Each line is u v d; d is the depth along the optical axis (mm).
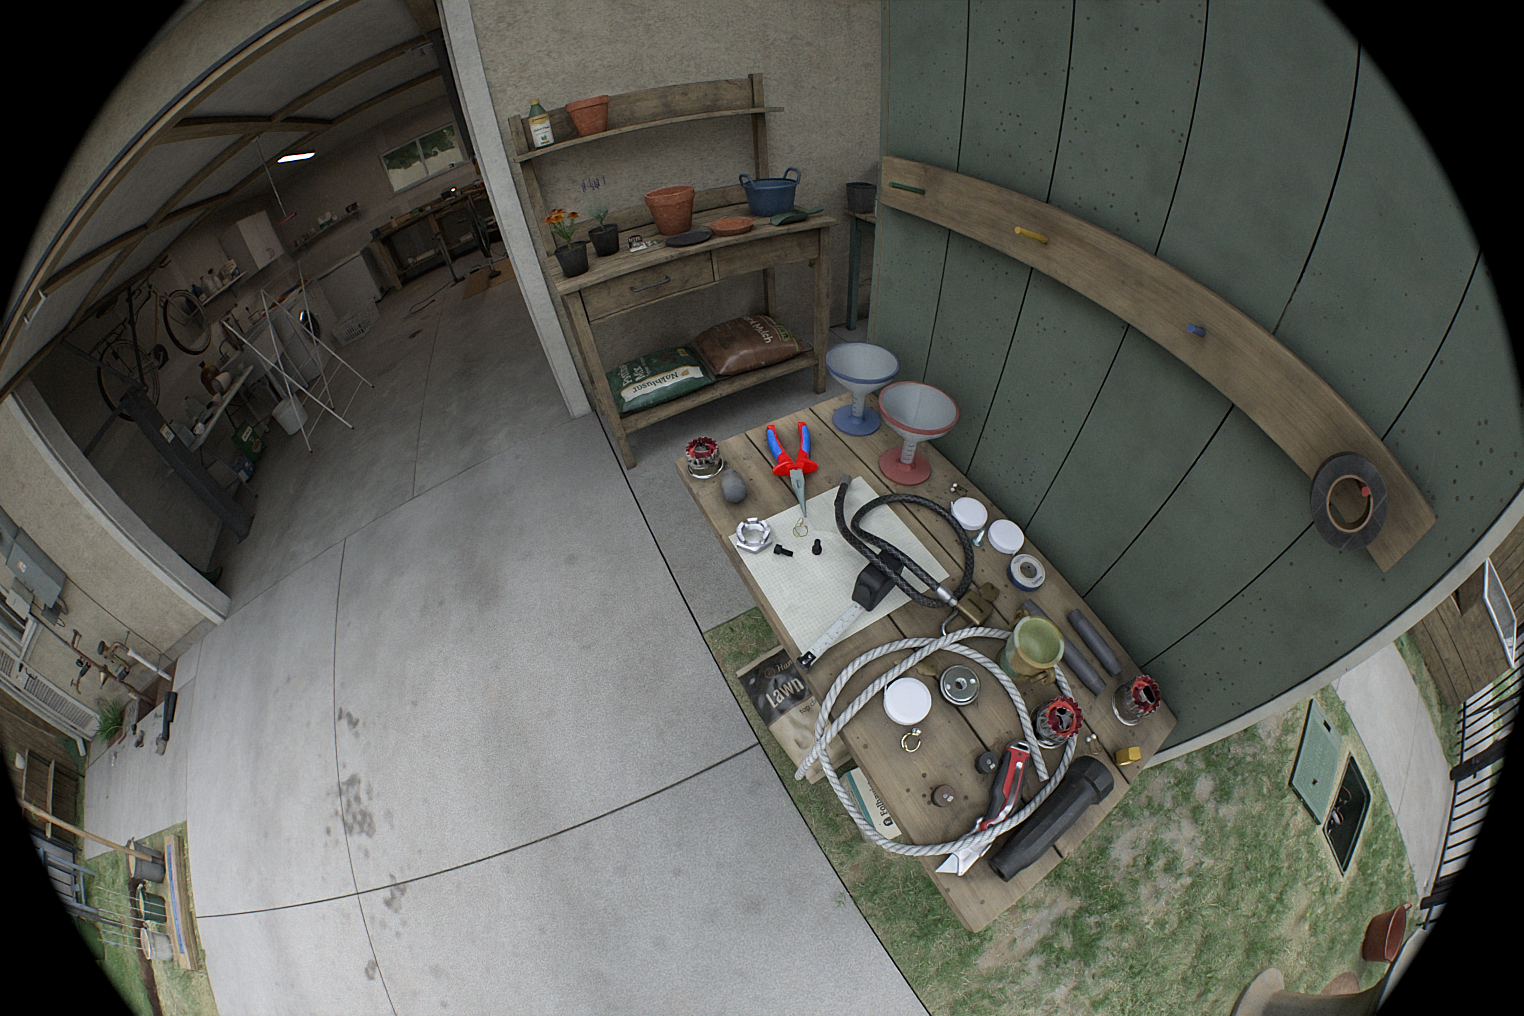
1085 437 426
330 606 1610
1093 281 315
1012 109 284
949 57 293
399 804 1108
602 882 1009
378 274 4558
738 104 1345
